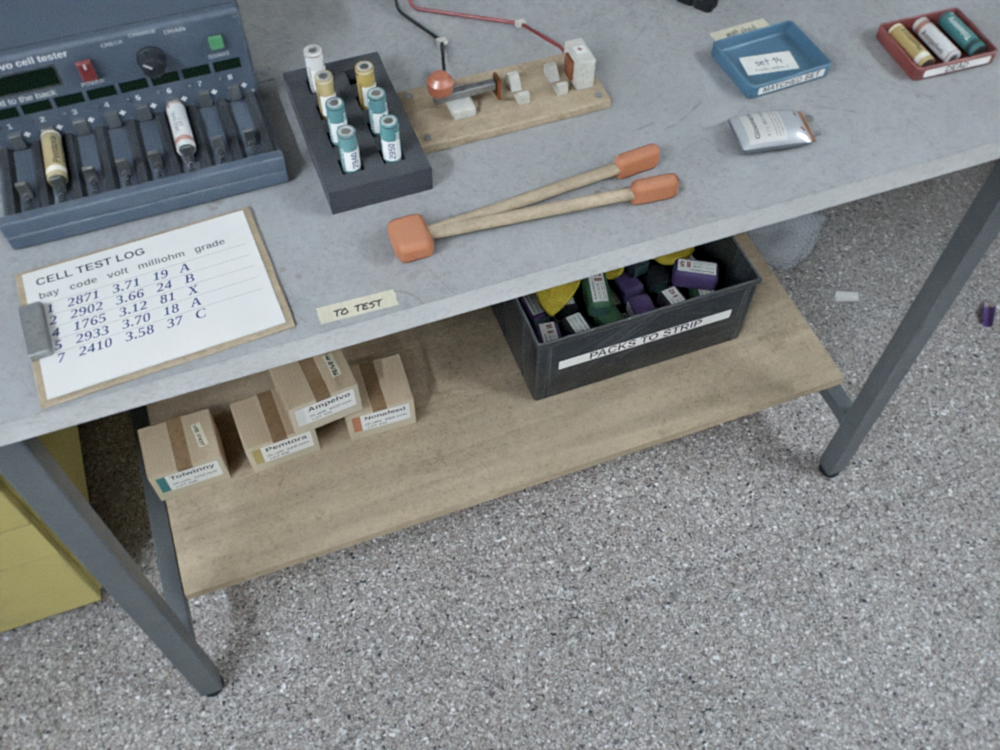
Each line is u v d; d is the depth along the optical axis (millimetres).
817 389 1702
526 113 1014
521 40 1099
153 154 933
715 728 1552
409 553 1714
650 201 954
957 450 1841
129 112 975
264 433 1539
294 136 1009
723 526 1749
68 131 967
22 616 1544
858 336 1988
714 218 950
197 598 1665
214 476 1556
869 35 1109
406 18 1115
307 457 1604
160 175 944
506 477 1587
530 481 1584
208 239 921
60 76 917
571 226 942
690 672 1602
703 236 961
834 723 1558
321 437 1625
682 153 1000
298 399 1483
